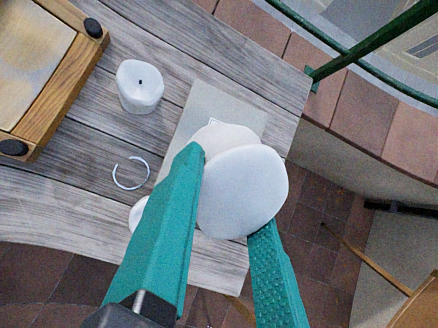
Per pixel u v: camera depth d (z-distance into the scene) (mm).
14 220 379
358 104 856
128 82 369
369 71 663
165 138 452
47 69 374
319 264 1444
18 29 369
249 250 179
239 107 461
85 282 1055
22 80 365
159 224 92
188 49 472
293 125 543
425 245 1322
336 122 822
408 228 1401
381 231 1514
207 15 486
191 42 474
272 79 529
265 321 133
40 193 388
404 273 1348
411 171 923
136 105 379
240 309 860
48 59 375
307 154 1189
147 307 64
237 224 177
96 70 419
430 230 1328
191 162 141
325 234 1465
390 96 903
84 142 410
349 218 1527
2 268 983
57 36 380
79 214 404
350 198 1535
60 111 378
